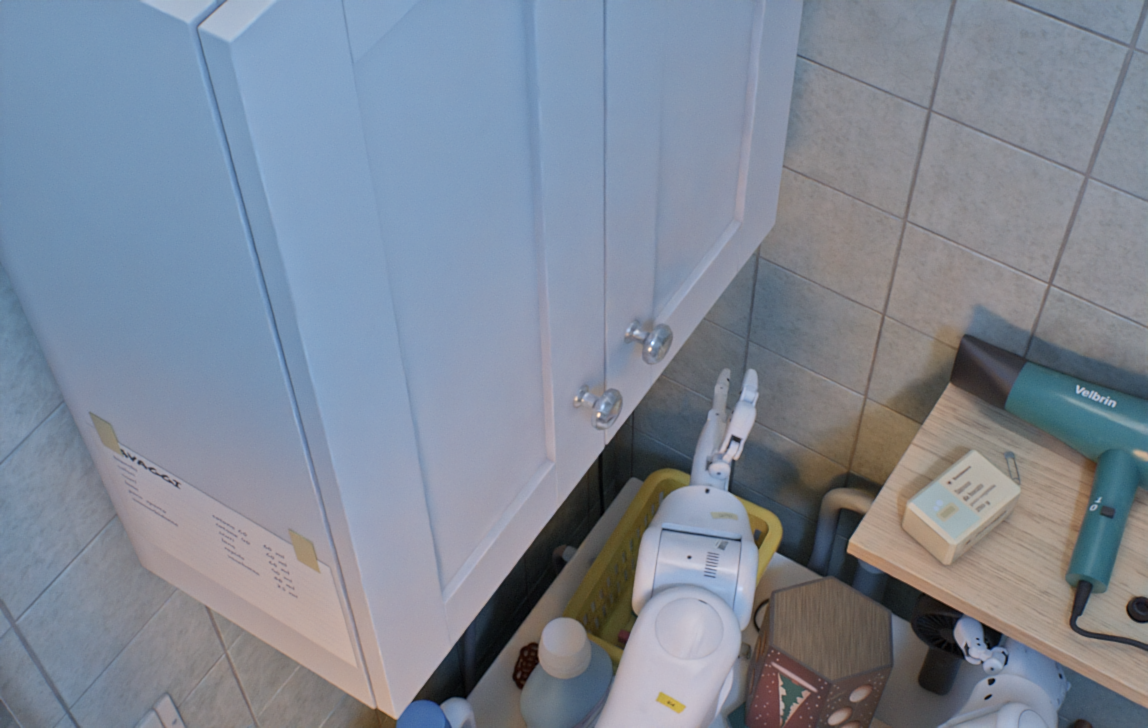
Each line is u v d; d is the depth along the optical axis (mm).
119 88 760
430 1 822
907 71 1466
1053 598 1500
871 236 1650
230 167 759
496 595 2103
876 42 1462
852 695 1718
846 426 1912
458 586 1217
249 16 691
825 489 2034
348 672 1208
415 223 915
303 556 1077
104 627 1304
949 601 1515
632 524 1874
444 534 1166
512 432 1192
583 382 1251
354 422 943
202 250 834
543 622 1914
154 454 1101
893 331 1739
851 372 1832
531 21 915
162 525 1202
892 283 1686
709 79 1215
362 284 876
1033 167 1464
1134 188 1417
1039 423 1568
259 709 1629
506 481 1227
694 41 1155
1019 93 1413
